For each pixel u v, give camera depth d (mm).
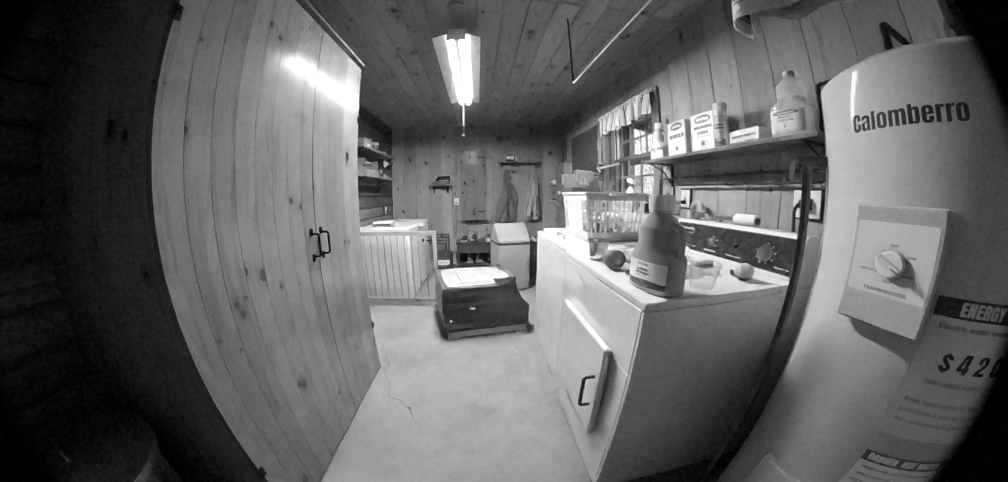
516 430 1104
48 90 272
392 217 3893
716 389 679
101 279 376
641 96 1730
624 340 702
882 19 313
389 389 1394
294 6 677
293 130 841
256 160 676
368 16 1254
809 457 279
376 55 1753
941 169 154
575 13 1286
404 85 2397
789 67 715
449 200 4293
